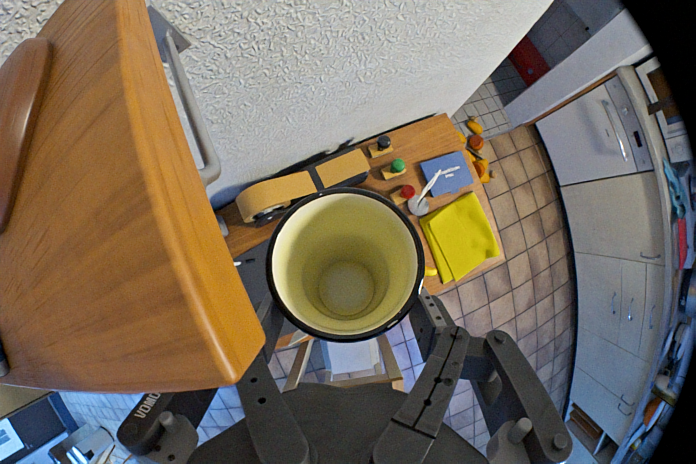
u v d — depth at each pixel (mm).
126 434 52
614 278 451
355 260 203
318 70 217
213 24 120
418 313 103
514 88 882
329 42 174
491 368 62
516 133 943
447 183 431
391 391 61
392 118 418
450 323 86
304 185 458
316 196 125
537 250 980
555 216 907
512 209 1022
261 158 414
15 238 55
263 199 426
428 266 471
